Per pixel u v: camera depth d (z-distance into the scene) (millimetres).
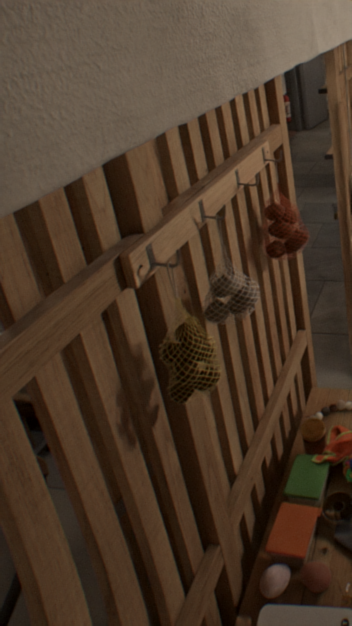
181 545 1016
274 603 1177
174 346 867
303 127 9075
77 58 481
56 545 677
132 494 842
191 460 1018
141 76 584
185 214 925
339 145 2489
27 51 422
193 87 704
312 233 4905
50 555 668
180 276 999
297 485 1392
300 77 8626
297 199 5798
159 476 947
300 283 1739
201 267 1085
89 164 489
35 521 642
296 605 1170
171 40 636
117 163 793
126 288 787
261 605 1176
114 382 799
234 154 1247
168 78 638
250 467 1290
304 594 1191
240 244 1324
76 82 479
